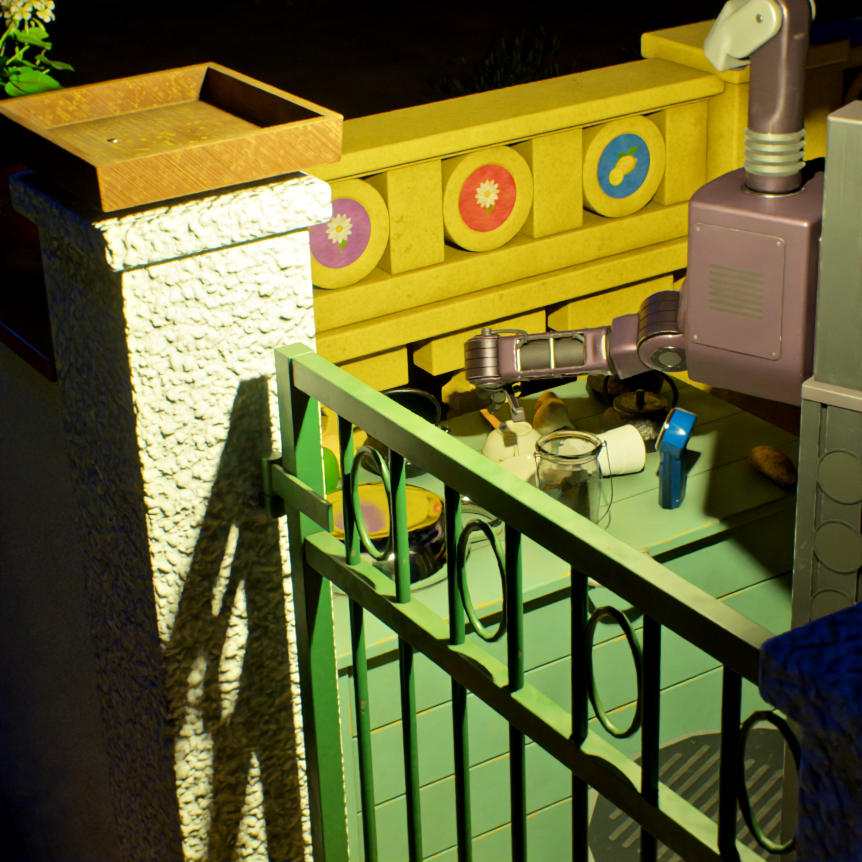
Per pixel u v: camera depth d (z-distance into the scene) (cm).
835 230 194.0
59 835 252.7
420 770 248.7
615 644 260.4
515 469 268.9
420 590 245.5
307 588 194.9
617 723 266.1
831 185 192.5
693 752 260.5
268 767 209.6
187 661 198.8
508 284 296.5
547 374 256.0
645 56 315.8
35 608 235.3
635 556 145.6
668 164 307.7
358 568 185.9
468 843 181.7
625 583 144.8
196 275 183.7
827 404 201.1
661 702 269.5
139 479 188.8
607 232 304.1
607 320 312.9
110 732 218.1
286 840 214.7
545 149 293.3
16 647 247.1
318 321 280.1
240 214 181.9
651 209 309.4
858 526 203.7
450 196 286.7
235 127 192.1
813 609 211.1
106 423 192.6
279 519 198.9
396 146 273.4
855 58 316.1
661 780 255.0
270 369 191.9
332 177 269.4
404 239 284.8
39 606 233.4
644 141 304.0
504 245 296.3
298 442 188.0
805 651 105.4
